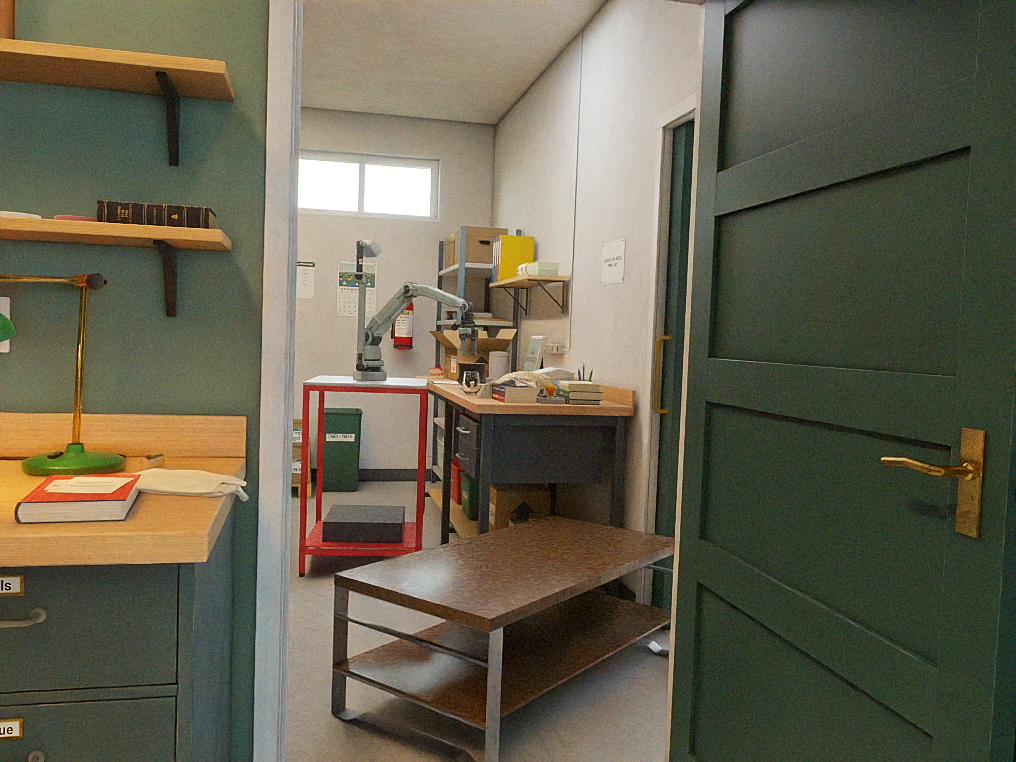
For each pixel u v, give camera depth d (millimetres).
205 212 1659
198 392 1837
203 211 1658
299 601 3666
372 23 4585
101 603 1184
